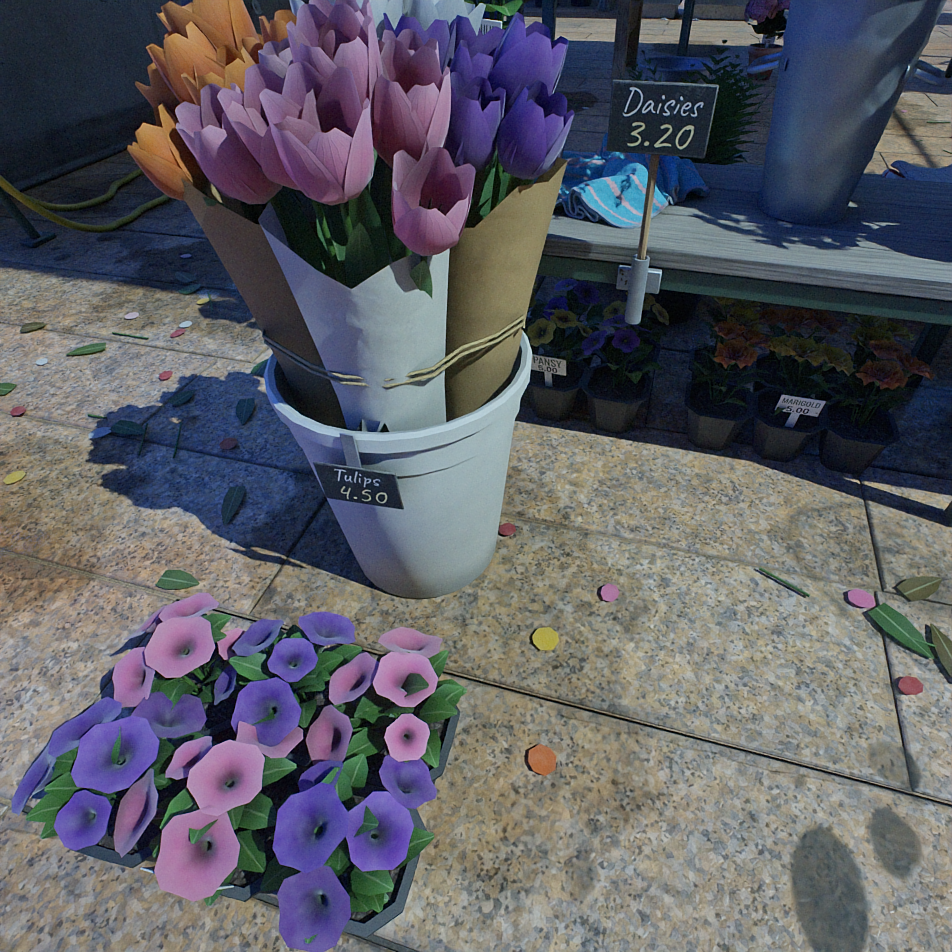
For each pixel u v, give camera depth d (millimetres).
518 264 453
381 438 460
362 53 296
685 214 674
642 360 890
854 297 587
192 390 950
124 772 402
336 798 376
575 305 908
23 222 1352
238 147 322
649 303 831
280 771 418
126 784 397
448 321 481
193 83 362
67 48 1696
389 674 447
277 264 434
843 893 459
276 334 488
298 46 310
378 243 391
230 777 396
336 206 386
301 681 463
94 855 428
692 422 817
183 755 413
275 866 403
